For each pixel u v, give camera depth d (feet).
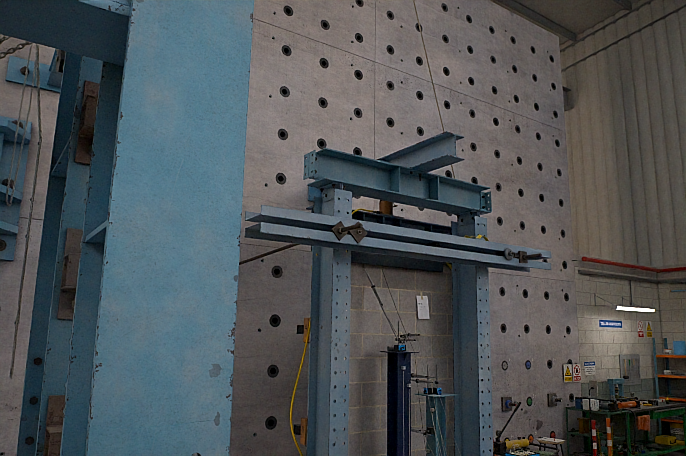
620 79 36.941
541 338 25.955
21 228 14.496
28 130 14.776
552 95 29.548
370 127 21.905
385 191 14.836
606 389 28.367
